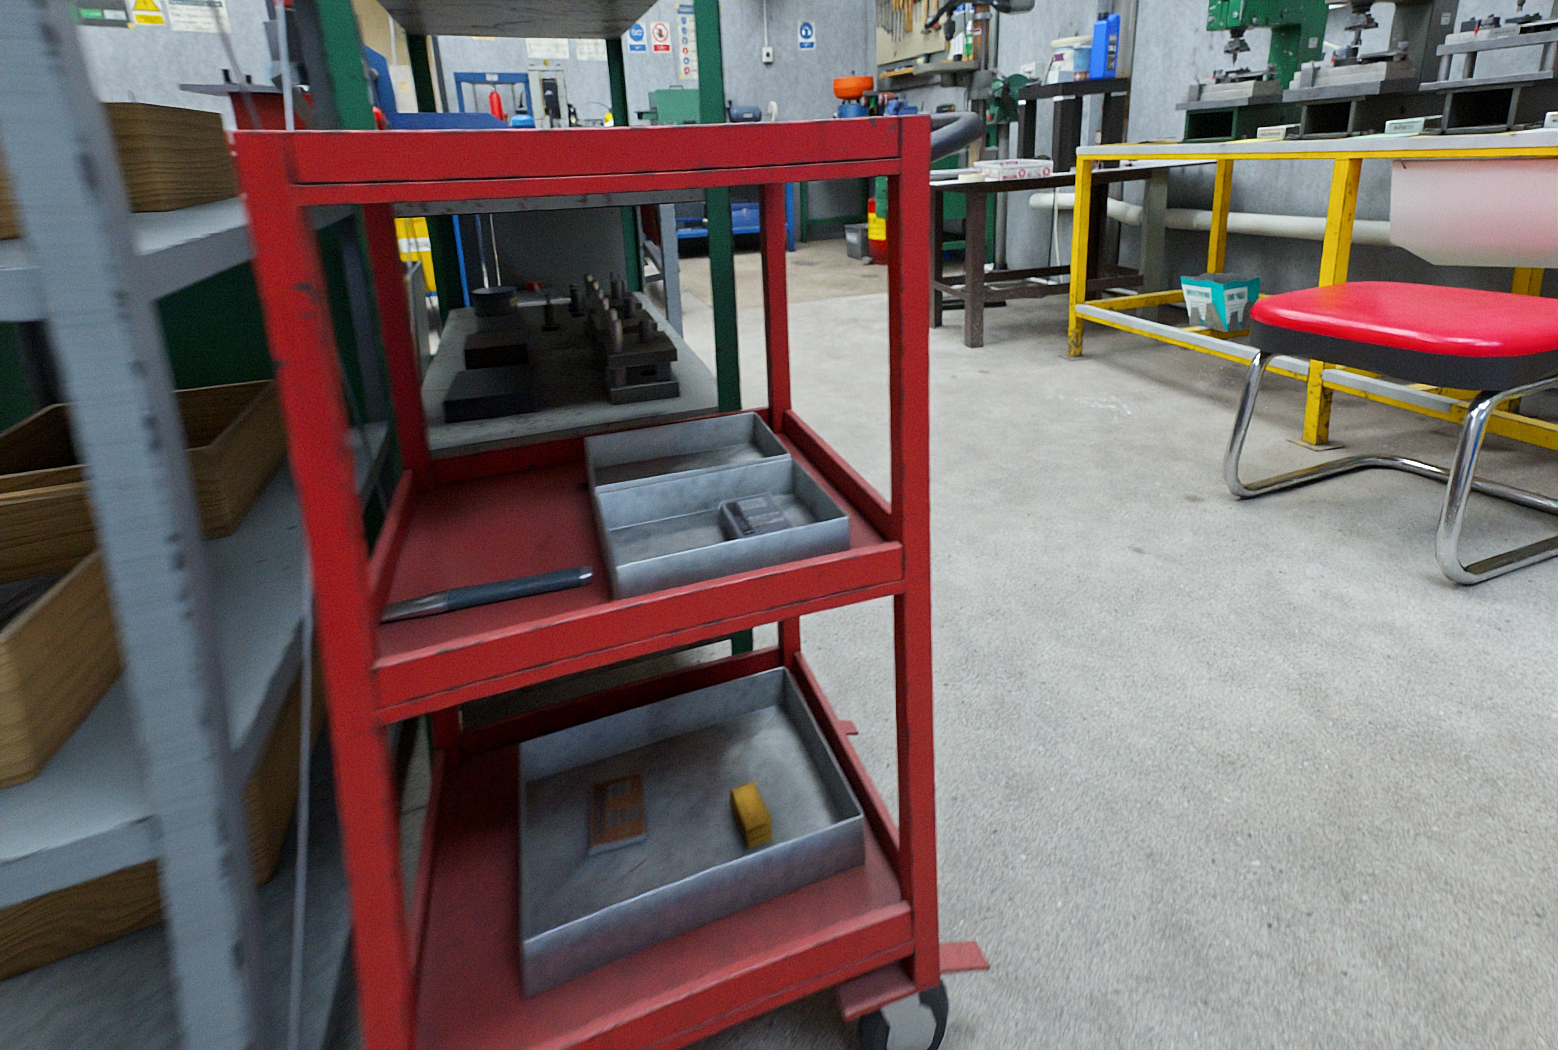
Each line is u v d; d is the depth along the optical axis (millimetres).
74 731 710
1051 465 2339
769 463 911
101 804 631
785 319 1093
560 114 4095
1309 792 1242
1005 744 1321
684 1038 764
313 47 1276
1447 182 2095
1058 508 2083
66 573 902
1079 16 4436
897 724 802
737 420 1073
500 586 751
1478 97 2205
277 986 901
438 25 1705
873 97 6231
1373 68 2359
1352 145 2235
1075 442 2497
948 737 1336
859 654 1541
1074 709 1393
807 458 1032
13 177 522
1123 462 2345
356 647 610
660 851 930
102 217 536
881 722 1372
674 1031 759
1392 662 1515
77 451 1212
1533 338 1643
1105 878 1106
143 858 619
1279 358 2488
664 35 6670
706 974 772
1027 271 4081
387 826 644
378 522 1508
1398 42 2633
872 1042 873
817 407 2905
